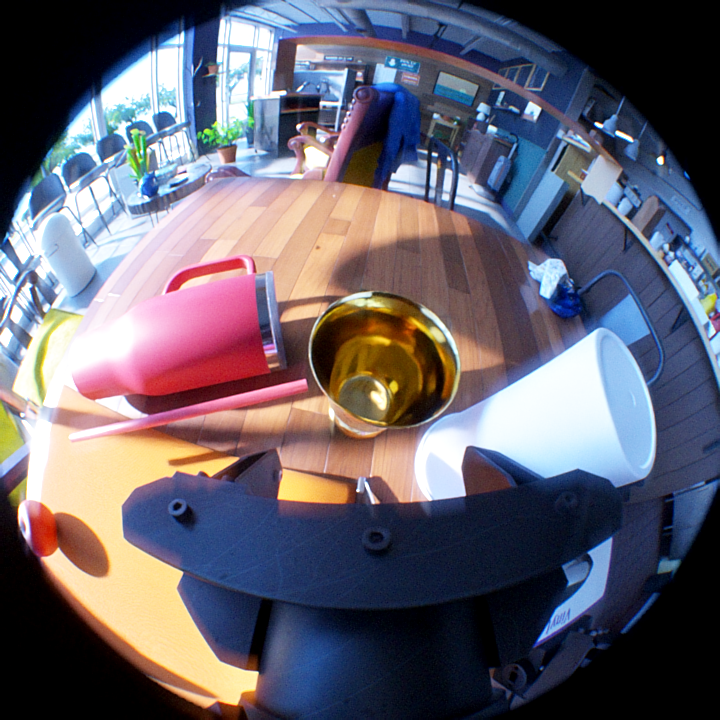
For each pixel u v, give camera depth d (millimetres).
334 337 157
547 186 1752
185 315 142
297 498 162
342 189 421
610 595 526
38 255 578
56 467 108
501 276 365
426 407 138
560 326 341
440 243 373
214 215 332
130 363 129
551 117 1195
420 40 1629
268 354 169
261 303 158
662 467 593
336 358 178
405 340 174
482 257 381
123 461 148
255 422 199
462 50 1629
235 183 401
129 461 150
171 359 142
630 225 810
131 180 1101
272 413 205
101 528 107
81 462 128
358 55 2177
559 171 1615
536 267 405
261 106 1723
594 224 1367
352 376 212
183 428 182
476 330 290
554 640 69
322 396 220
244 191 383
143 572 104
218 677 59
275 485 103
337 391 204
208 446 180
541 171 1743
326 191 408
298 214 352
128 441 158
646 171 1193
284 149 2283
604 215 1206
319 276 288
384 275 307
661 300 751
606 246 1268
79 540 84
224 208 345
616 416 54
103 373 125
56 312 496
